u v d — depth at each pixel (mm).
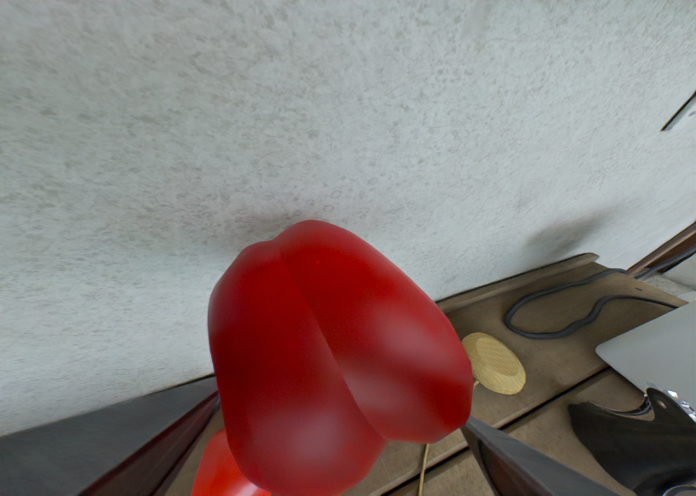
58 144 70
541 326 245
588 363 206
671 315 155
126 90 67
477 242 209
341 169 109
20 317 105
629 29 111
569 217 242
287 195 109
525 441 159
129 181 83
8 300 98
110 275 106
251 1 64
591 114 143
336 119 93
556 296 284
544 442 158
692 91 163
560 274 322
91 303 113
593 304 269
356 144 103
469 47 92
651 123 173
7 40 55
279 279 51
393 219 147
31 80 60
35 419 163
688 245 903
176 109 74
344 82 85
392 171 121
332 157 104
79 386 154
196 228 105
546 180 178
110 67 63
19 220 80
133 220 93
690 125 196
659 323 161
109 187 82
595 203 240
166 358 167
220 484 125
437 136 115
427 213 155
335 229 71
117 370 157
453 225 176
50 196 78
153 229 98
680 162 243
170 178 87
